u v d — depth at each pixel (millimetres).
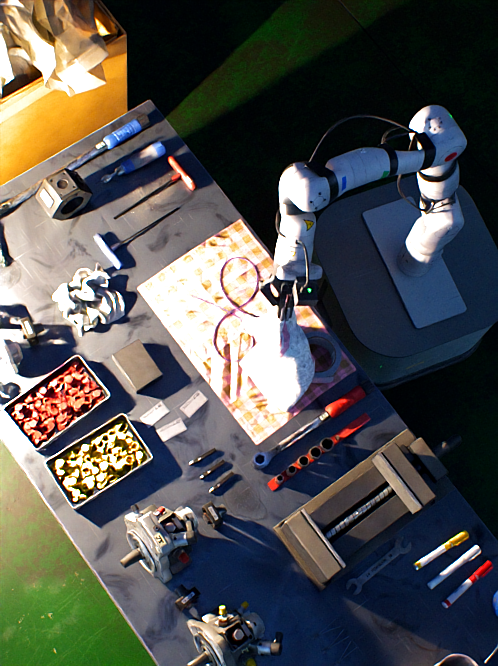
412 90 3438
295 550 2381
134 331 2515
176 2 3453
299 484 2440
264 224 3240
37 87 2644
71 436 2423
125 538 2364
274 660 2315
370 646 2344
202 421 2464
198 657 2227
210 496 2411
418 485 2360
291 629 2339
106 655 2810
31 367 2463
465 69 3483
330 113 3382
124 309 2529
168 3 3448
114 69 2805
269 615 2343
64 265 2549
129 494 2395
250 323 2502
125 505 2386
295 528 2303
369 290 2881
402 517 2428
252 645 2221
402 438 2486
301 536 2299
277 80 3400
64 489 2383
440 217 2593
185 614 2326
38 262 2545
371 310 2863
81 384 2444
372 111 3400
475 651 2364
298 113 3371
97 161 2642
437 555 2408
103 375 2474
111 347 2497
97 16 2768
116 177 2634
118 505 2385
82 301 2522
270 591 2359
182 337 2521
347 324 2864
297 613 2351
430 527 2439
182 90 3355
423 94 3438
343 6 3516
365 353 2880
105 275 2524
